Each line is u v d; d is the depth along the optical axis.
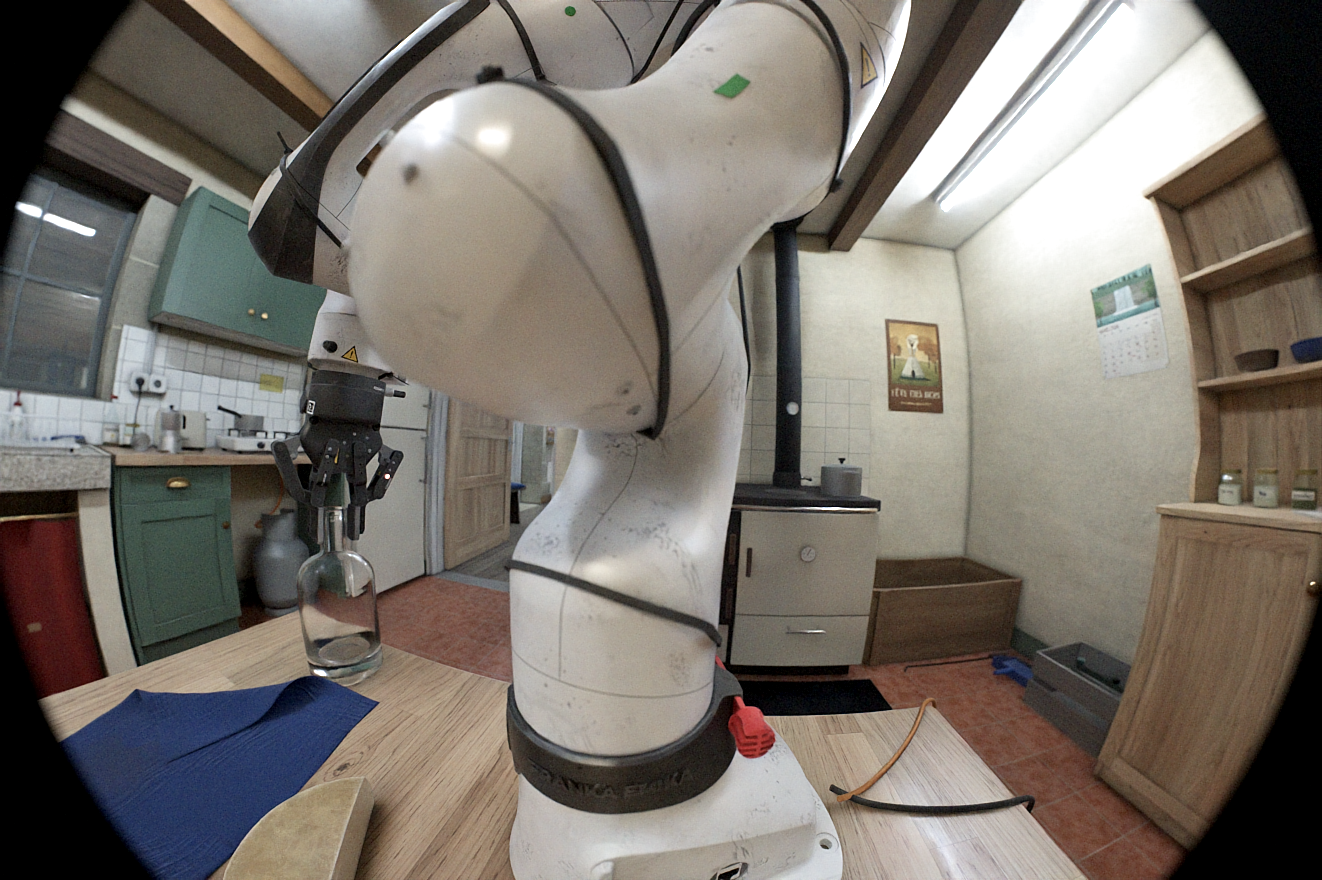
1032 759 0.610
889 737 0.236
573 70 0.190
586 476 0.188
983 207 1.420
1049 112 0.752
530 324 0.072
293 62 0.665
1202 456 0.457
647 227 0.080
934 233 1.756
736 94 0.098
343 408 0.263
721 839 0.114
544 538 0.143
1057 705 0.723
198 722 0.125
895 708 1.038
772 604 1.301
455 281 0.061
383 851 0.112
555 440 2.129
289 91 0.711
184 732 0.110
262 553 1.199
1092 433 0.988
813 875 0.120
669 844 0.107
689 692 0.130
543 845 0.113
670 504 0.158
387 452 0.328
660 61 0.970
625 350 0.094
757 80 0.101
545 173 0.059
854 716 0.273
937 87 0.792
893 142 1.108
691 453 0.171
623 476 0.177
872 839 0.142
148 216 0.650
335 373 0.258
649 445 0.179
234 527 1.237
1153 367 0.697
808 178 0.122
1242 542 0.254
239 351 1.256
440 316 0.065
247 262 1.079
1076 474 1.062
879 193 1.408
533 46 0.166
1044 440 1.258
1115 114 0.593
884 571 1.798
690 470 0.169
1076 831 0.320
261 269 1.156
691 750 0.124
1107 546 0.862
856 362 1.922
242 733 0.144
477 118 0.056
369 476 1.678
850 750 0.230
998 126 0.910
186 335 0.962
